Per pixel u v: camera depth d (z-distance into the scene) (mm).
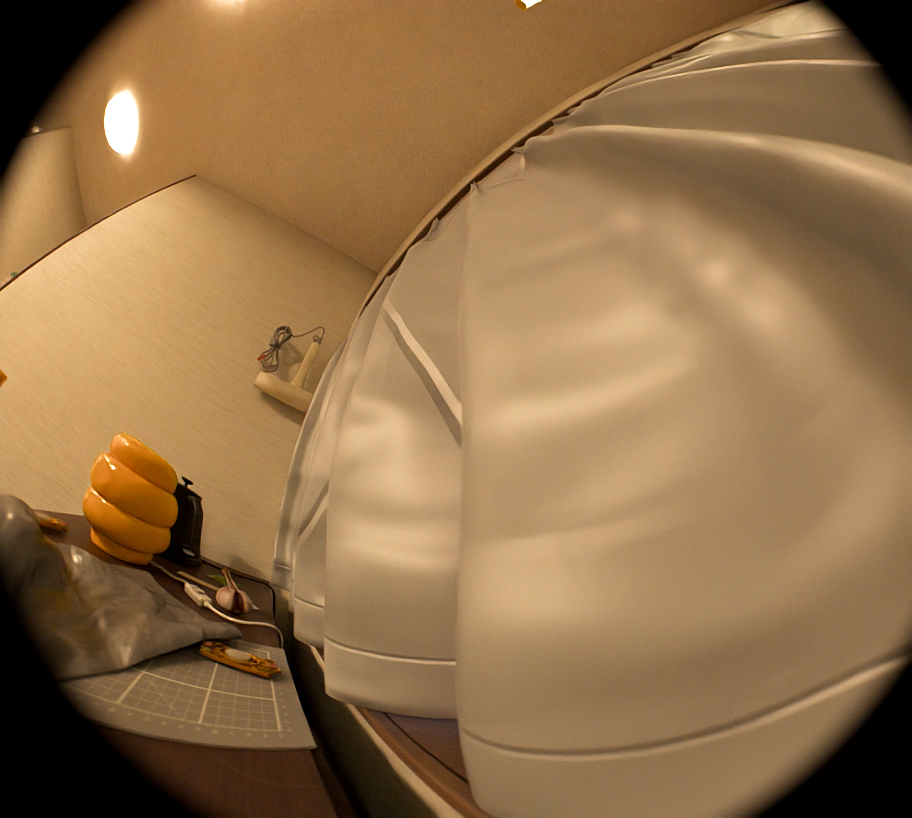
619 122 186
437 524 147
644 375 77
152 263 321
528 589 58
